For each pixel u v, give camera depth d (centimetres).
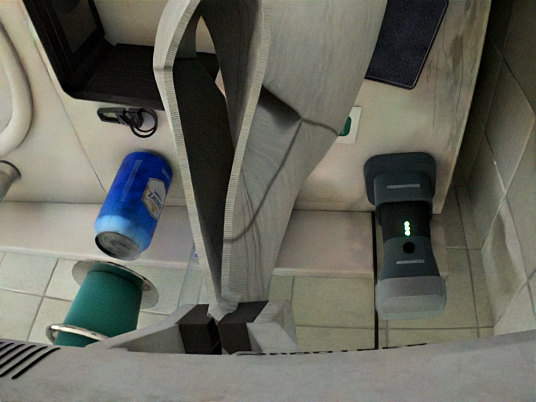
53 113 46.7
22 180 57.7
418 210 41.6
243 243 12.8
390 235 40.9
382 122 42.3
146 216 44.8
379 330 44.9
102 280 39.2
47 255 55.5
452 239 51.2
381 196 43.6
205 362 6.4
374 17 21.1
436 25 32.4
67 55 32.0
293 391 5.1
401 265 38.2
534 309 32.7
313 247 50.6
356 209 53.3
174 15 12.0
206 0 14.7
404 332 44.3
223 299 11.3
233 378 5.7
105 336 34.5
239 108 12.8
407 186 43.2
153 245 53.4
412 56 35.3
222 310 10.9
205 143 18.6
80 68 34.1
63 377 6.3
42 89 43.8
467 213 53.5
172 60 10.2
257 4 10.7
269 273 13.6
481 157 50.0
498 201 43.9
